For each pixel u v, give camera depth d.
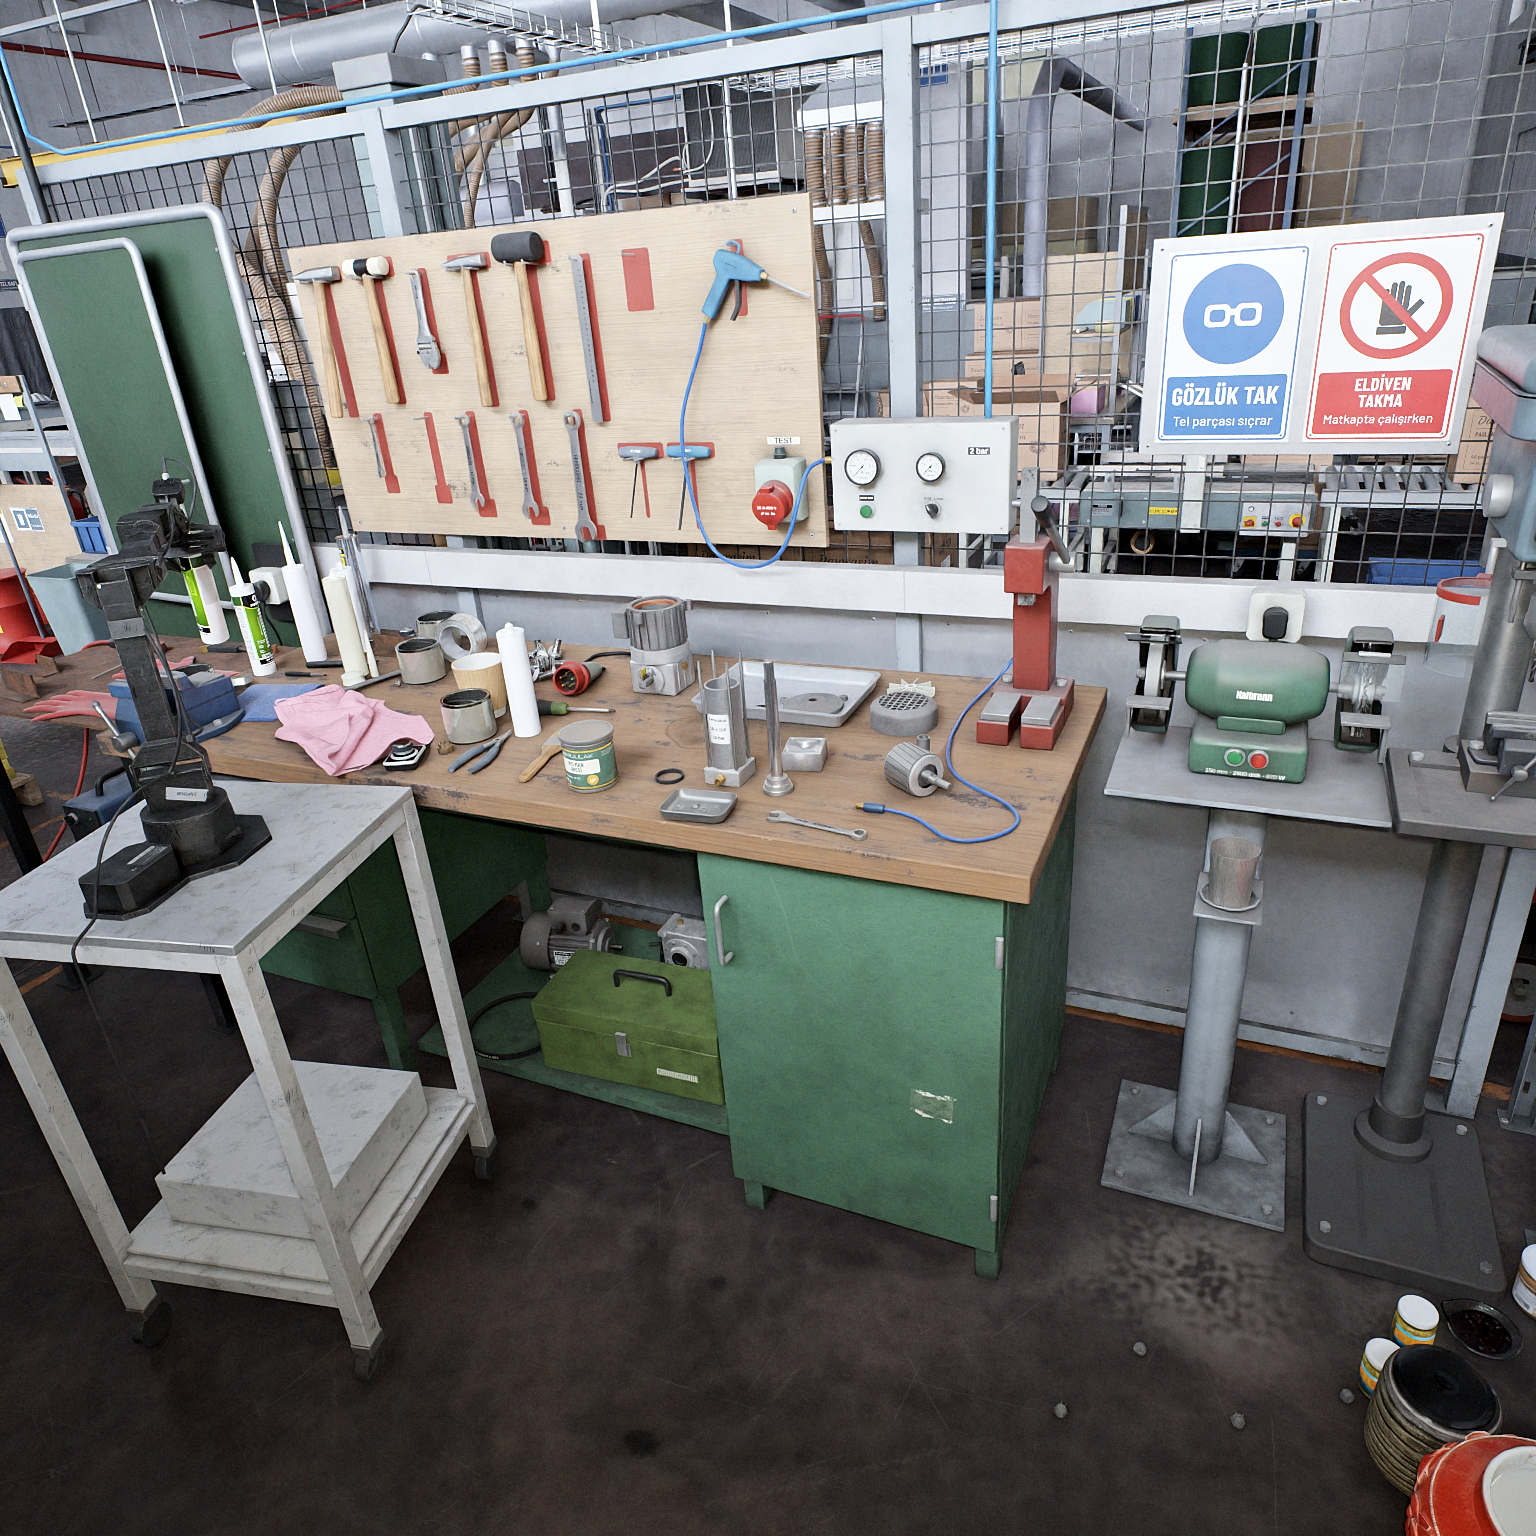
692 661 2.190
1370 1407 1.558
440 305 2.307
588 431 2.287
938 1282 1.892
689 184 8.984
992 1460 1.608
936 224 9.028
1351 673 1.718
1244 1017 2.276
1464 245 1.573
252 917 1.485
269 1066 1.508
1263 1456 1.585
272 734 2.119
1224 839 1.728
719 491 2.220
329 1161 1.827
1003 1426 1.653
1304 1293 1.820
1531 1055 2.076
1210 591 1.883
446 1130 2.018
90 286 2.540
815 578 2.184
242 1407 1.775
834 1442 1.650
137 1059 2.623
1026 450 5.048
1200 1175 2.048
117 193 14.100
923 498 1.992
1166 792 1.668
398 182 2.266
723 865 1.702
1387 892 2.043
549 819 1.761
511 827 2.618
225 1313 1.943
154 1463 1.699
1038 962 1.874
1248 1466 1.574
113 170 2.543
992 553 5.556
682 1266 1.962
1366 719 1.558
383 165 2.243
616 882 2.871
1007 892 1.461
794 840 1.577
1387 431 1.708
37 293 2.655
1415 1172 1.977
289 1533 1.588
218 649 2.777
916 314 1.943
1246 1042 2.388
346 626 2.346
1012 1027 1.693
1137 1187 2.033
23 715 2.452
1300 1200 1.993
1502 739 1.527
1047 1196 2.044
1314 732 1.975
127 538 1.693
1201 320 1.749
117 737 2.023
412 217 2.313
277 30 6.826
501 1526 1.575
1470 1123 2.130
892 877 1.529
